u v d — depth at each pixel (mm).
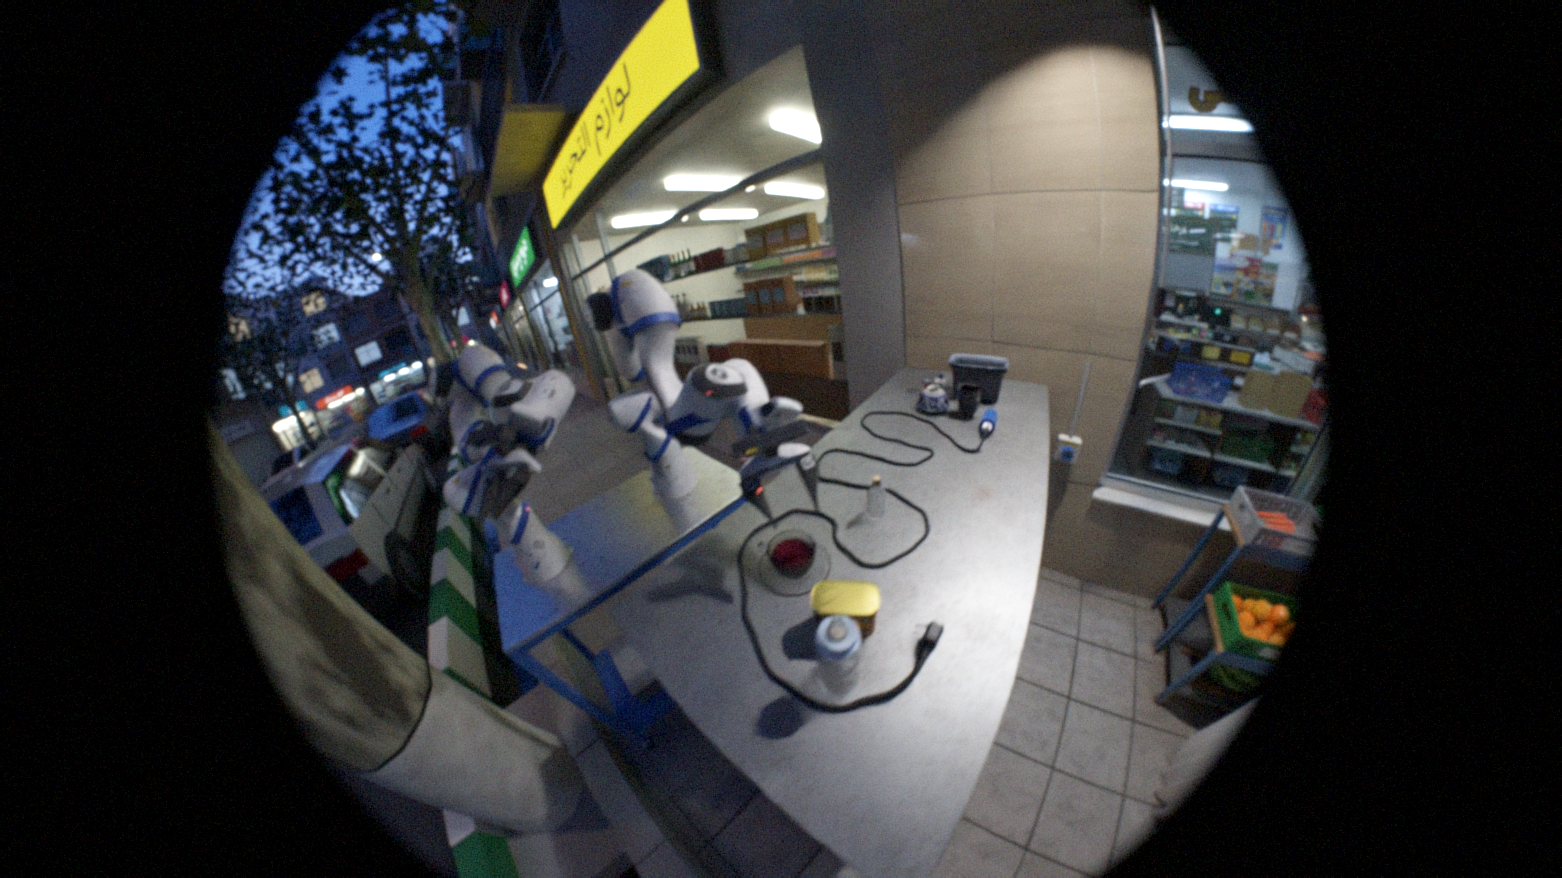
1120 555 1058
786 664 427
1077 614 1101
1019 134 764
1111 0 314
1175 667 625
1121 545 1045
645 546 875
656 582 608
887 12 759
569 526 998
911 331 1436
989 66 690
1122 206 652
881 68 916
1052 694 858
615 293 635
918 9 693
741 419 581
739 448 496
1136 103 458
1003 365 1002
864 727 324
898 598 491
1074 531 1208
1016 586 444
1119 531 1039
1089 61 480
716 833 694
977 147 882
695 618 523
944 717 308
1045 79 604
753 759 308
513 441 455
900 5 716
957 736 282
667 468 1026
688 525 934
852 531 652
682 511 997
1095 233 755
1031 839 457
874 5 764
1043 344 1053
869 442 946
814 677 401
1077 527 1192
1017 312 1076
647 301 602
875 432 990
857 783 263
